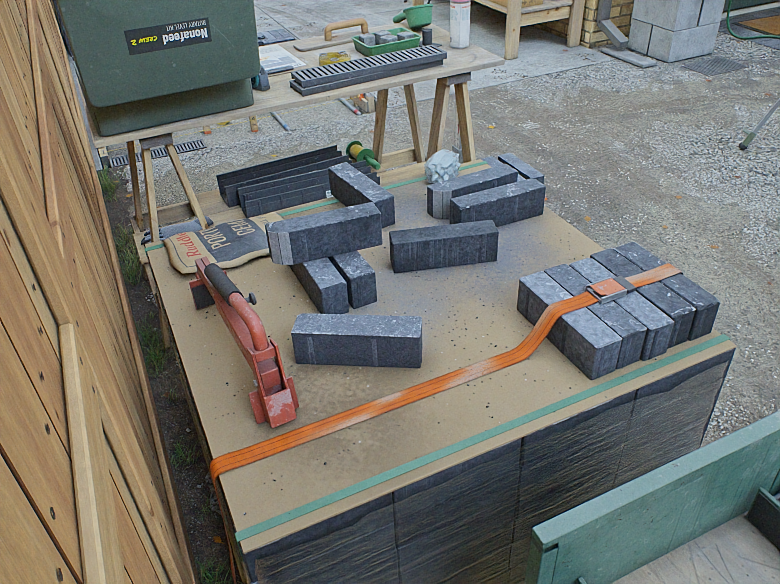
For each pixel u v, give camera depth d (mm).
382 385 1225
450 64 2165
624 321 1219
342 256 1429
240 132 4001
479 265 1523
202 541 1665
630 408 1224
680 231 2728
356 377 1245
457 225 1513
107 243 2509
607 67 4355
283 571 1031
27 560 395
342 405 1188
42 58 1763
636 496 966
